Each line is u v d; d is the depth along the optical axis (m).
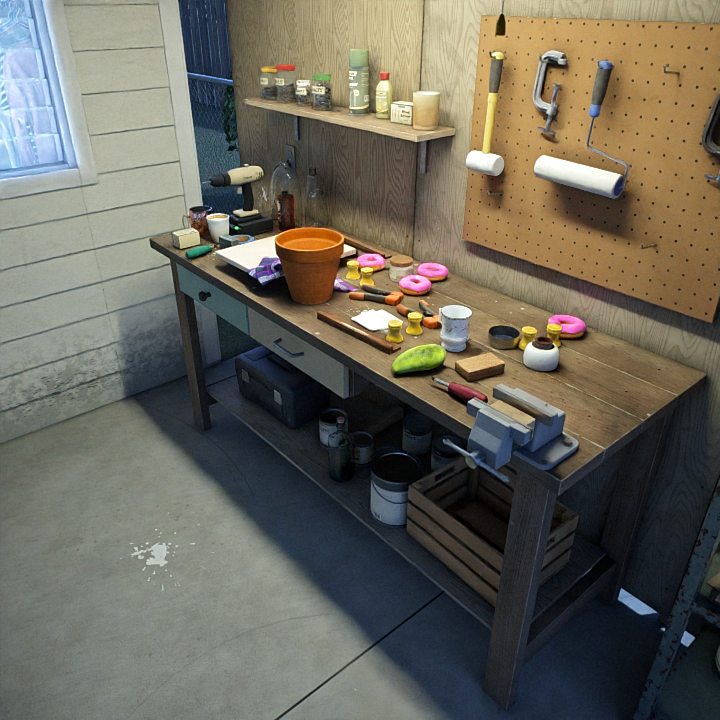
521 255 1.923
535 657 1.905
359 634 1.973
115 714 1.753
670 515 1.848
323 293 1.959
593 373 1.622
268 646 1.936
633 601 2.081
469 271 2.139
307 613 2.039
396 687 1.823
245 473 2.630
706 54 1.377
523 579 1.525
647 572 1.977
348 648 1.931
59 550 2.267
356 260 2.227
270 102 2.436
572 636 1.968
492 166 1.811
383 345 1.708
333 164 2.505
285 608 2.055
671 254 1.575
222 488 2.550
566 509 1.872
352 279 2.146
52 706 1.773
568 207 1.750
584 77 1.599
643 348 1.743
